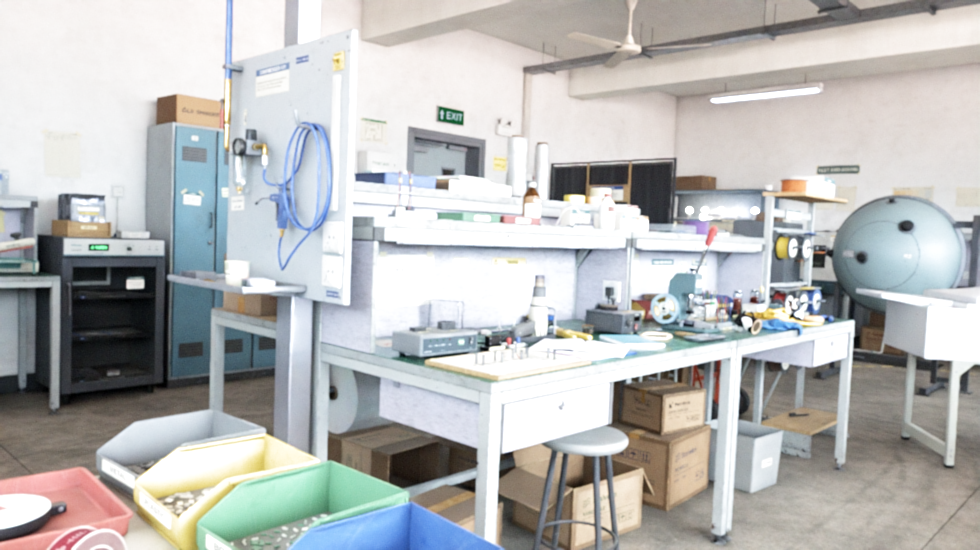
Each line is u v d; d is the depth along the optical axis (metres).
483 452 1.791
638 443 3.149
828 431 4.441
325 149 1.995
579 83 8.428
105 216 4.562
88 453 3.516
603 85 8.197
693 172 10.165
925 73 8.179
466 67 7.339
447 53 7.142
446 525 0.850
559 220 3.297
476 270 2.771
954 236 5.965
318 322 2.291
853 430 4.575
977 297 3.822
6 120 4.536
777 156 9.346
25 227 4.572
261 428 1.202
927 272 5.880
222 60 5.509
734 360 2.735
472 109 7.439
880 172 8.510
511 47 7.796
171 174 4.855
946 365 7.375
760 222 6.629
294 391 2.244
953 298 4.059
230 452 1.133
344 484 1.026
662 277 3.763
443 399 1.952
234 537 0.943
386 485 0.965
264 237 2.287
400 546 0.896
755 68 6.979
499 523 2.502
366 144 6.517
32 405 4.360
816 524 2.997
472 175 7.623
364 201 2.479
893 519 3.088
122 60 4.999
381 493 0.972
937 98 8.100
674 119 10.323
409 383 1.986
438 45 7.051
